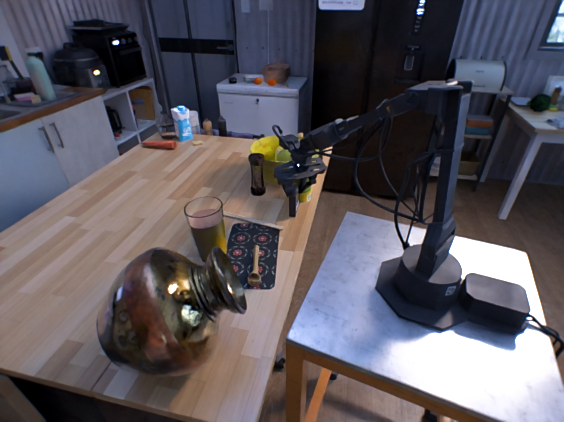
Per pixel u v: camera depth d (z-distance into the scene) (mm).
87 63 2316
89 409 648
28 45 2235
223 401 528
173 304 467
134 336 450
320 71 2282
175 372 483
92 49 2497
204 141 1447
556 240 2310
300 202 1021
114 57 2506
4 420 672
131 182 1133
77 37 2471
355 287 741
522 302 641
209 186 1113
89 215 965
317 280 759
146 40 3093
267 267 784
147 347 450
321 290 733
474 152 2923
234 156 1317
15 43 2123
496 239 2314
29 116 1759
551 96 2481
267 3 2686
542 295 1887
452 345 621
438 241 616
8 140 1692
